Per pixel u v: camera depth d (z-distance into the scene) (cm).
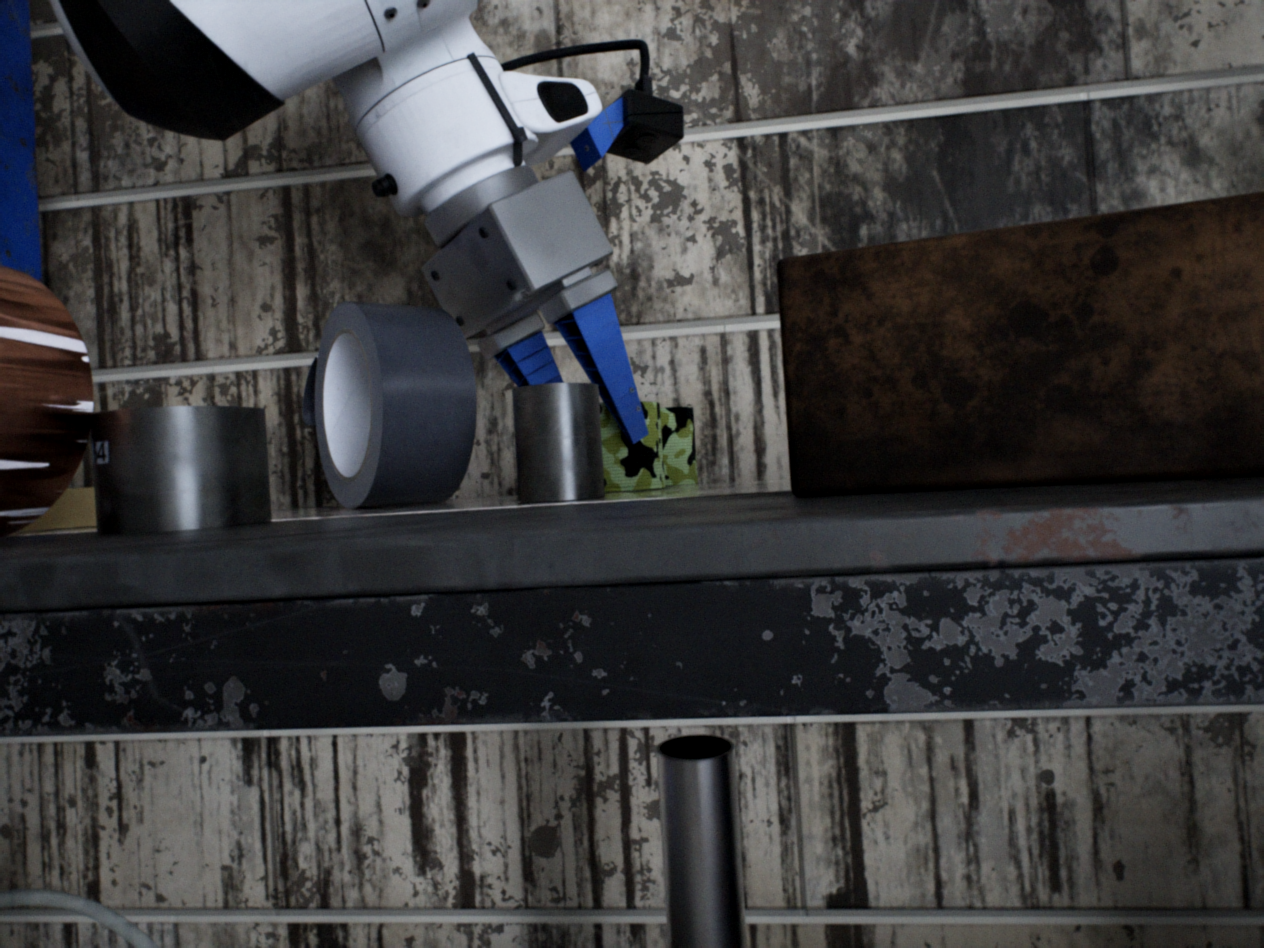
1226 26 57.4
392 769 63.8
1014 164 58.9
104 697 18.6
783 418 60.6
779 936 60.1
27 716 18.9
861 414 25.4
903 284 25.0
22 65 59.5
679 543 17.0
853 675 16.7
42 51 68.2
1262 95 57.0
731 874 41.1
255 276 65.7
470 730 63.1
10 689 18.9
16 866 67.4
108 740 66.6
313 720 18.0
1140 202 57.9
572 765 62.1
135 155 67.1
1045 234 23.7
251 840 65.1
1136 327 23.0
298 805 64.6
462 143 42.3
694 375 61.4
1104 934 57.5
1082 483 23.6
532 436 36.1
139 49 31.8
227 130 36.6
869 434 25.3
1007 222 58.9
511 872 62.6
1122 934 57.4
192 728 18.4
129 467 30.4
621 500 32.5
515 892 62.5
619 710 17.2
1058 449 23.6
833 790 59.8
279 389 65.3
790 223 60.8
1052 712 58.1
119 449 30.4
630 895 61.5
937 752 59.0
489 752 62.9
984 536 16.3
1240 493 16.0
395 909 63.6
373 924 63.8
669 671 17.1
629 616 17.3
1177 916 57.0
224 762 65.4
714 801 40.8
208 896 65.4
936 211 59.5
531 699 17.5
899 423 25.0
